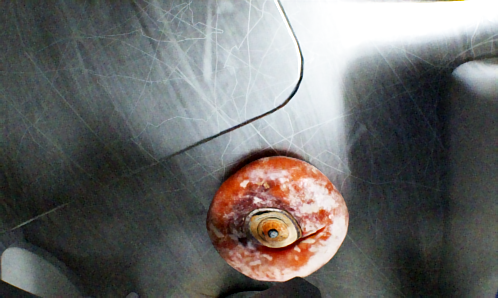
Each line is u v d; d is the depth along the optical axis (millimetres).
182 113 124
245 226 147
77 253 195
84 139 135
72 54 122
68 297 195
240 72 115
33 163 146
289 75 113
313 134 143
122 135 132
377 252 160
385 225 154
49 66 125
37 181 150
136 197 169
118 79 123
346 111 137
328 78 133
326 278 171
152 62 118
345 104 136
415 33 120
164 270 186
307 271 144
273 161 136
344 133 140
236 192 139
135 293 198
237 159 152
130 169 137
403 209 149
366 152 142
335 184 150
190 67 117
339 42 127
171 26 112
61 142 138
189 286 188
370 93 132
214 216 145
